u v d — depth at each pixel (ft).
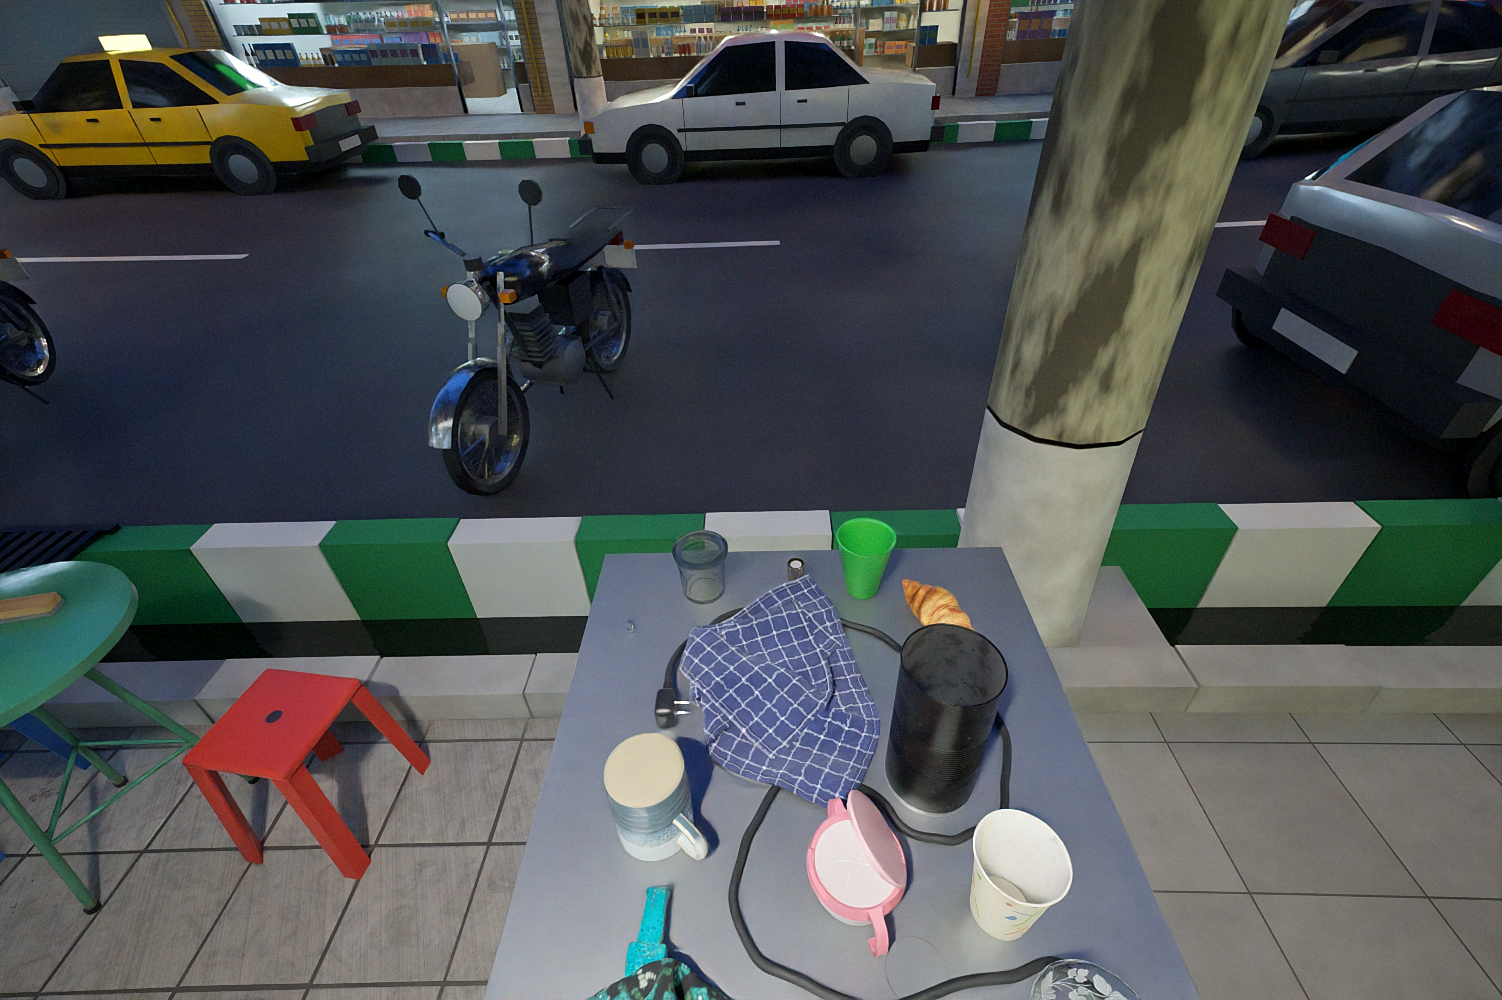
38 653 4.746
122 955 5.385
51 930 5.558
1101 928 2.137
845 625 3.133
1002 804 2.427
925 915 2.178
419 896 5.611
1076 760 2.583
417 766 6.388
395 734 6.099
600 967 2.097
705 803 2.496
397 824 6.103
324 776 6.509
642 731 2.745
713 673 2.820
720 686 2.773
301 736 5.234
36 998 5.201
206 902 5.658
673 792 2.170
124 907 5.663
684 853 2.356
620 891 2.267
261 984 5.184
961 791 2.348
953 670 2.410
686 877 2.294
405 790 6.356
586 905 2.237
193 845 6.044
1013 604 3.225
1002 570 3.411
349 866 5.632
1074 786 2.502
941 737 2.142
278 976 5.216
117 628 4.940
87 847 6.076
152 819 6.249
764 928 2.164
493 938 5.341
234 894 5.697
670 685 2.833
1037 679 2.881
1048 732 2.680
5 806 5.042
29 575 5.396
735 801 2.497
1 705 4.409
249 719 5.378
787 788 2.483
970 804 2.459
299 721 5.343
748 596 3.328
